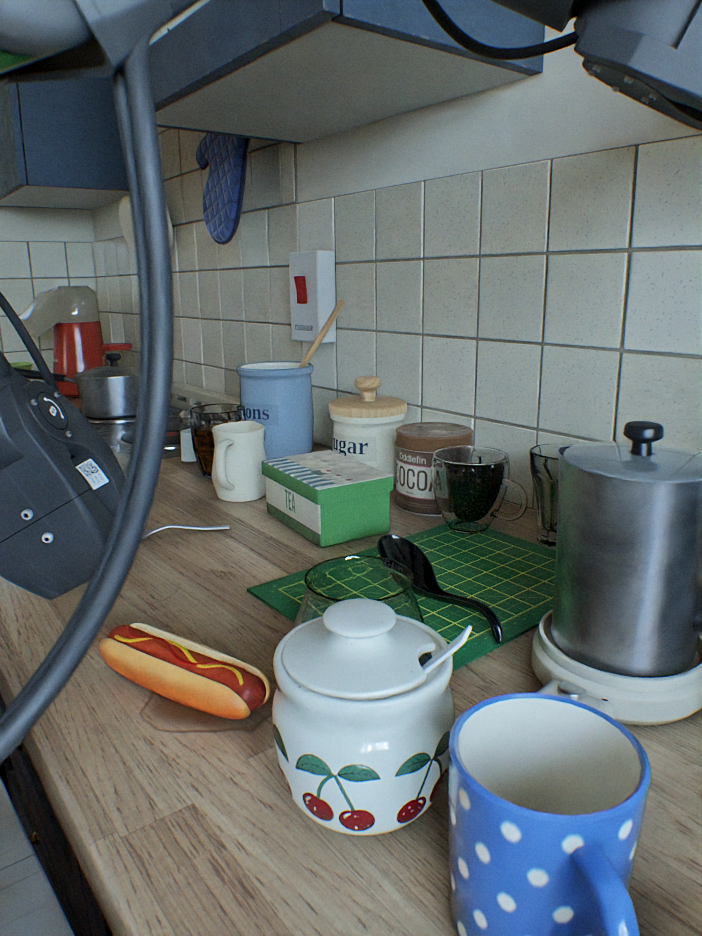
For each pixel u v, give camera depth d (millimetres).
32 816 944
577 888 250
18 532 395
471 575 662
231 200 1174
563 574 459
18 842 374
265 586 644
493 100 803
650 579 416
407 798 332
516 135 786
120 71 172
